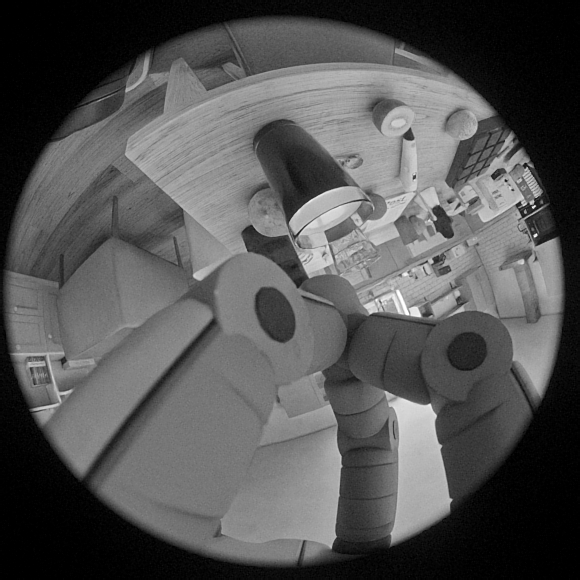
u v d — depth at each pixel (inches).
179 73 8.12
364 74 4.19
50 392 24.03
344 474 1.97
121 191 29.46
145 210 38.63
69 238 29.06
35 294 25.75
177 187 7.59
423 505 23.90
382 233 29.60
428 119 6.89
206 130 5.47
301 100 5.38
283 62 8.97
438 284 109.23
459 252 96.98
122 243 28.99
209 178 8.02
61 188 17.85
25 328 19.87
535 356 38.59
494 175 16.15
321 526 32.46
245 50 7.01
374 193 14.48
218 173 7.97
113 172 24.21
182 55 10.68
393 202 17.82
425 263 98.46
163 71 11.99
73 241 30.79
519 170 13.08
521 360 46.75
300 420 108.09
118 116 14.95
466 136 6.69
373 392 2.25
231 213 11.47
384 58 8.20
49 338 27.64
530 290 57.58
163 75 12.69
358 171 11.53
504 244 77.03
